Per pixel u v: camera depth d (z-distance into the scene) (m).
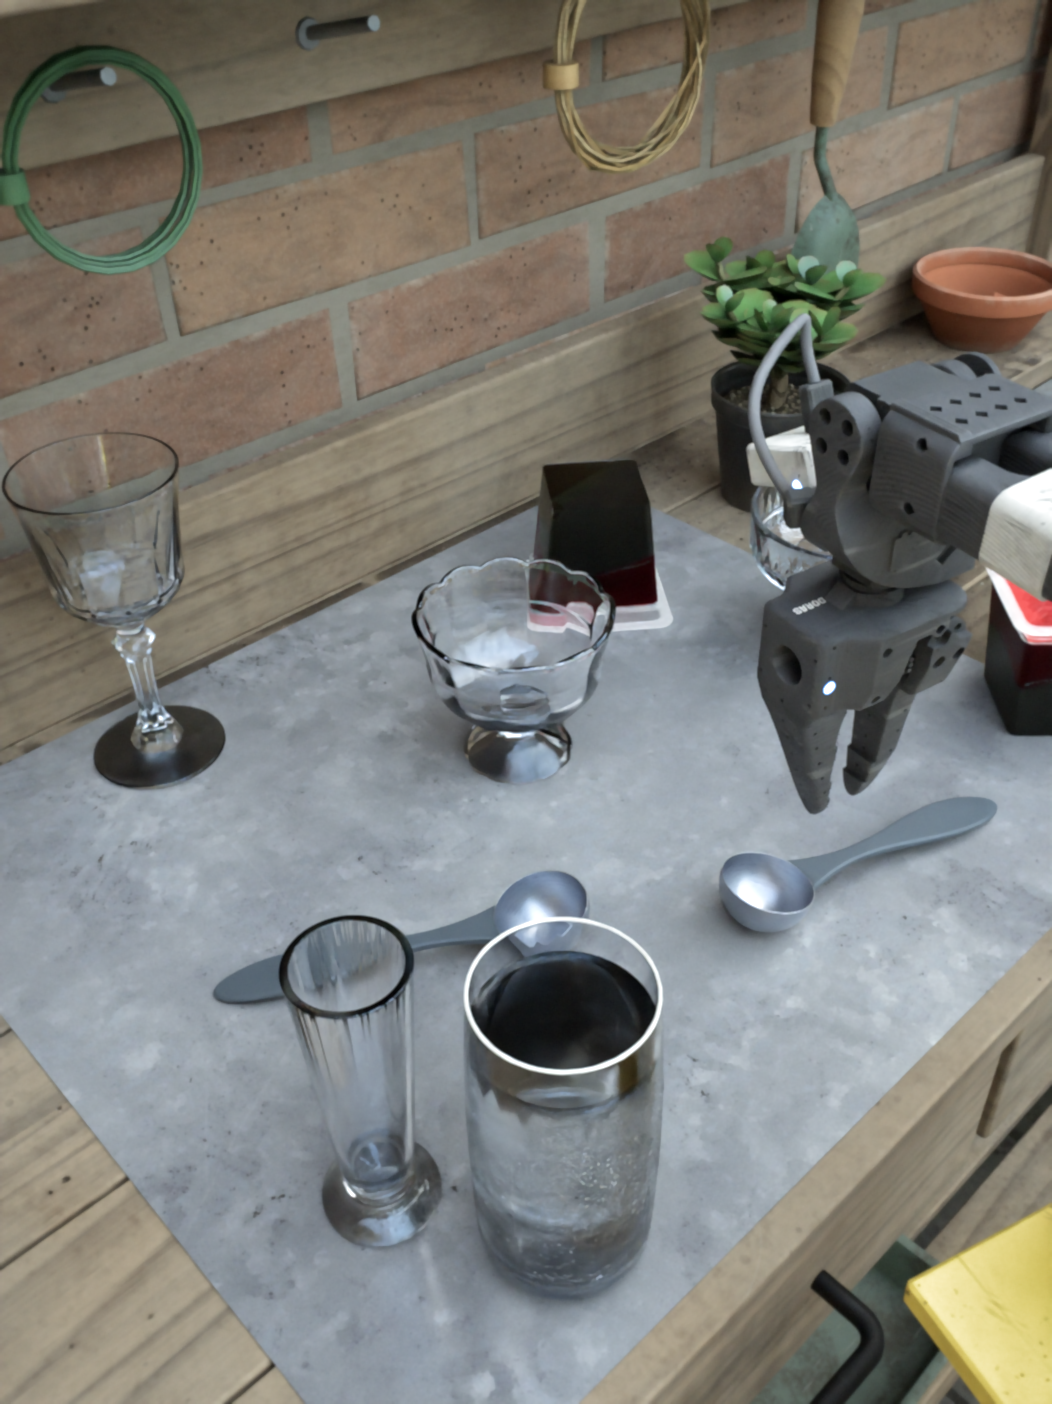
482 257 0.860
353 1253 0.490
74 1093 0.548
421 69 0.717
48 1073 0.556
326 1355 0.460
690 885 0.635
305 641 0.804
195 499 0.744
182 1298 0.479
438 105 0.783
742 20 0.927
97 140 0.612
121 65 0.567
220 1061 0.559
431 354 0.864
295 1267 0.486
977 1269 0.442
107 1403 0.450
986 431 0.376
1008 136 1.239
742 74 0.950
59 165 0.643
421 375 0.868
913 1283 0.438
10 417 0.686
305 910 0.627
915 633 0.446
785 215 1.060
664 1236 0.492
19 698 0.720
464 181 0.820
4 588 0.684
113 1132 0.533
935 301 1.097
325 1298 0.476
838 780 0.693
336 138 0.745
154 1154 0.525
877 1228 0.597
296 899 0.633
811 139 1.042
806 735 0.467
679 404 1.012
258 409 0.790
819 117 0.933
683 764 0.705
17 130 0.546
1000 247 1.248
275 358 0.782
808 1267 0.542
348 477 0.813
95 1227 0.502
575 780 0.697
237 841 0.666
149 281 0.703
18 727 0.728
